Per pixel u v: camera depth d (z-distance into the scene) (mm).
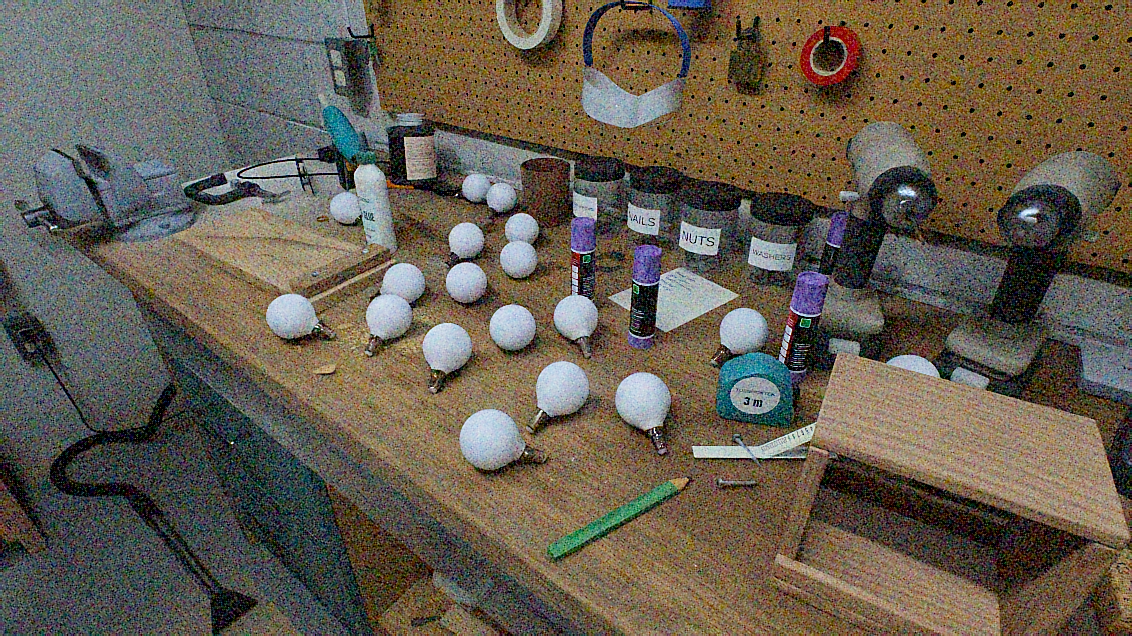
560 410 546
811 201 771
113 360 1800
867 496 468
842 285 627
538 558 435
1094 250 611
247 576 1413
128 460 1739
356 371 631
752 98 762
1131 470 469
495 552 460
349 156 991
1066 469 323
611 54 860
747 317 623
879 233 564
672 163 874
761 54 715
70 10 1466
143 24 1591
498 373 627
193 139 1777
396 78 1179
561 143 989
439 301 757
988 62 600
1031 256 508
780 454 518
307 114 1484
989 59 598
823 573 391
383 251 804
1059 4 550
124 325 1792
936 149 660
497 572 608
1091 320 658
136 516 1566
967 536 436
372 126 1336
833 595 387
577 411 574
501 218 993
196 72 1727
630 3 760
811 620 394
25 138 1477
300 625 1310
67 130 1536
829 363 622
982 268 703
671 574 423
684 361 644
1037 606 334
